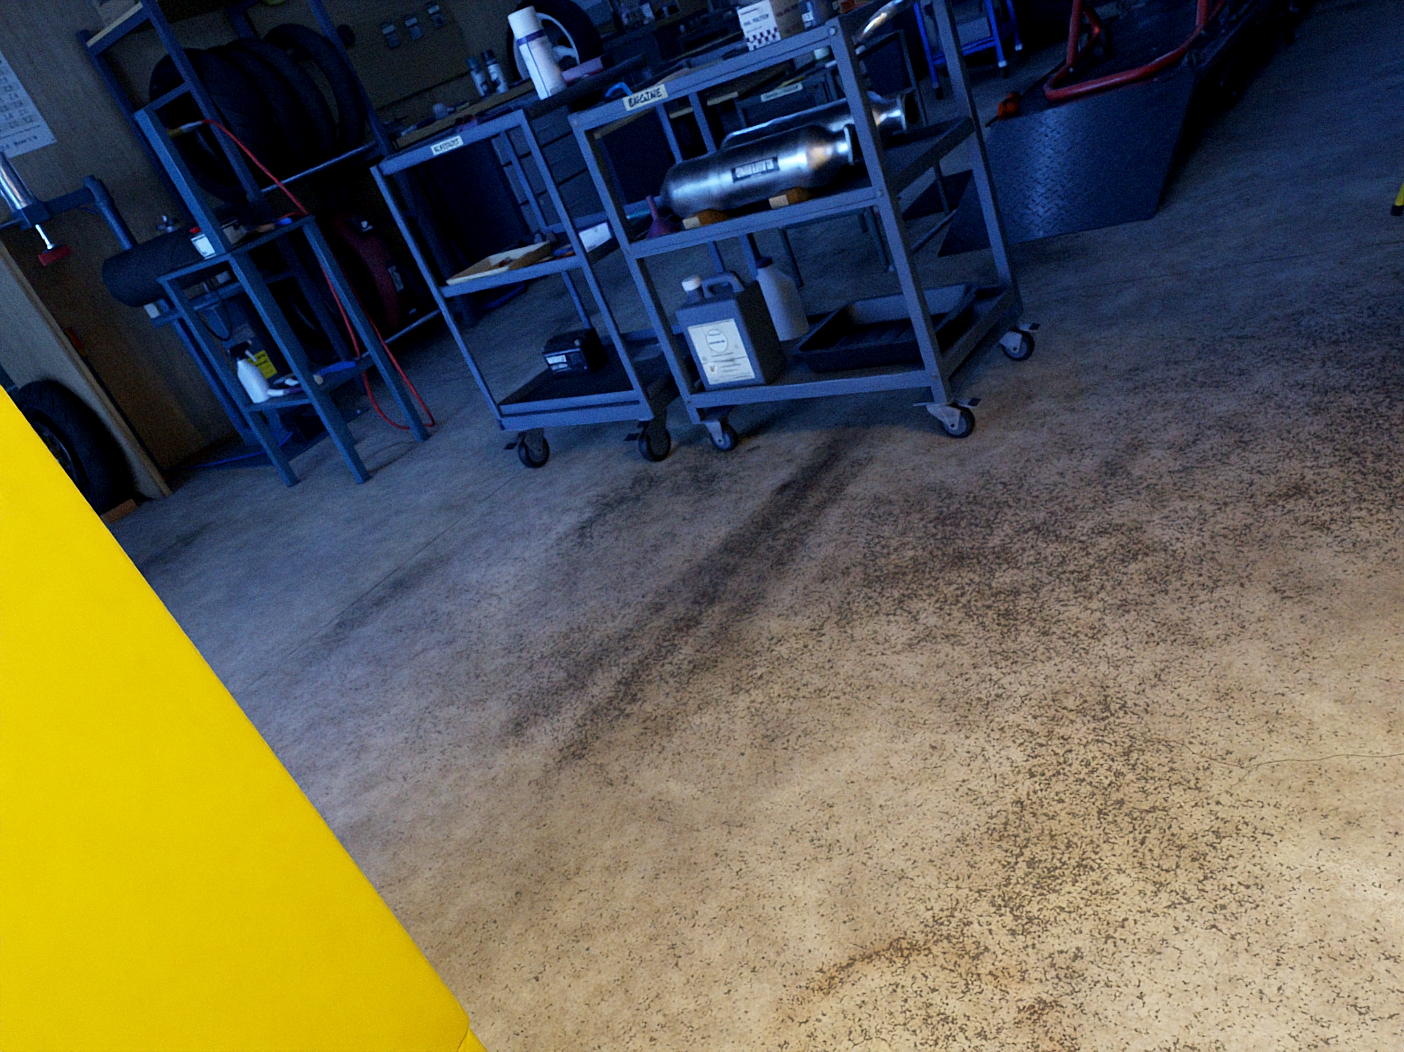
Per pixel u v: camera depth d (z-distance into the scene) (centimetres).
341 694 217.5
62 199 397.6
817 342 238.8
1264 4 366.1
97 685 84.3
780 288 254.3
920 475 207.4
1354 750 115.1
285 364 499.8
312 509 340.6
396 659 222.2
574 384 288.3
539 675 194.4
